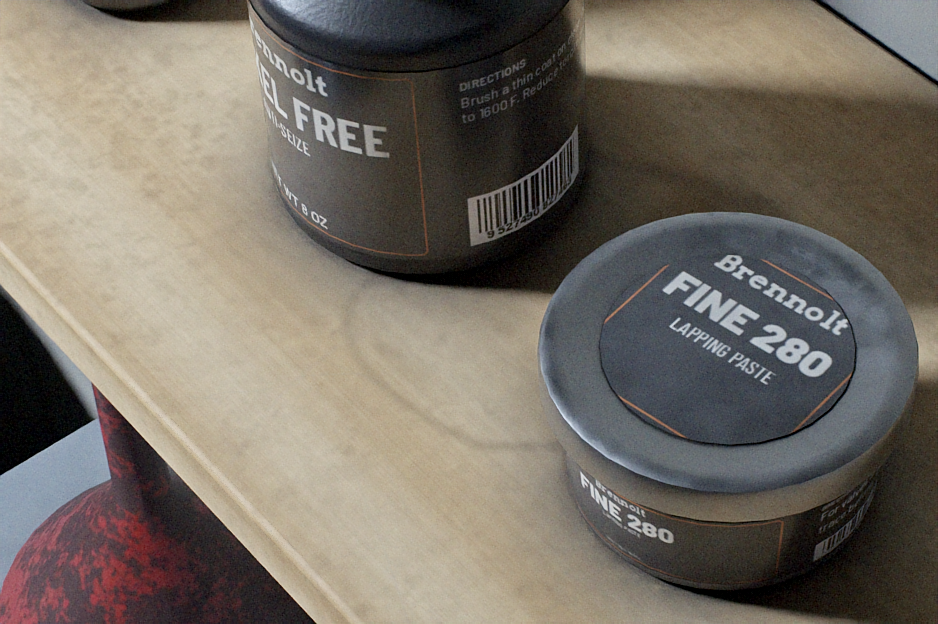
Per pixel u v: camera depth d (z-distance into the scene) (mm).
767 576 464
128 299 532
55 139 568
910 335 458
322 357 517
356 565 480
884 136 553
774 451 442
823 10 584
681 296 469
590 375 457
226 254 540
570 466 474
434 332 520
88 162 562
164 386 514
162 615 964
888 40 581
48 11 600
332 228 526
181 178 557
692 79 570
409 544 482
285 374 515
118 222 548
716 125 559
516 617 469
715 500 437
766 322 463
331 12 481
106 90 579
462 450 498
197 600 967
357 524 486
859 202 540
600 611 469
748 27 581
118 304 531
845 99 562
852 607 466
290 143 516
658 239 479
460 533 484
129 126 570
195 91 577
